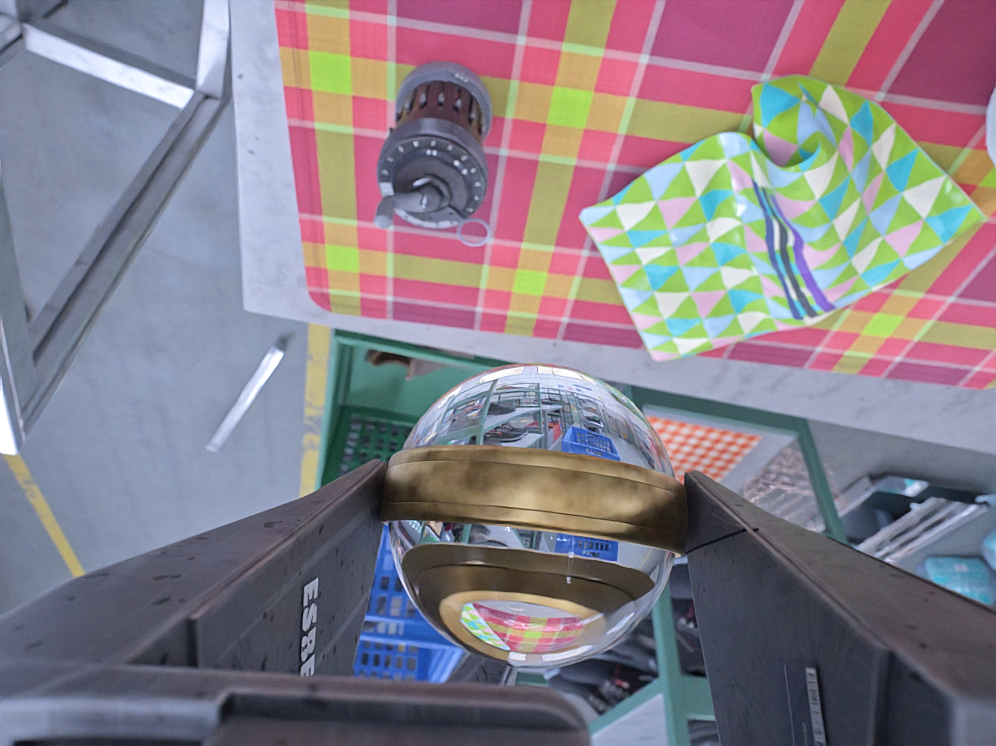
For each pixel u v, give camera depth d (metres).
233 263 1.443
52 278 1.494
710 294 0.455
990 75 0.340
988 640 0.065
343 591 0.111
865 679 0.066
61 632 0.063
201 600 0.070
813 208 0.341
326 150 0.385
